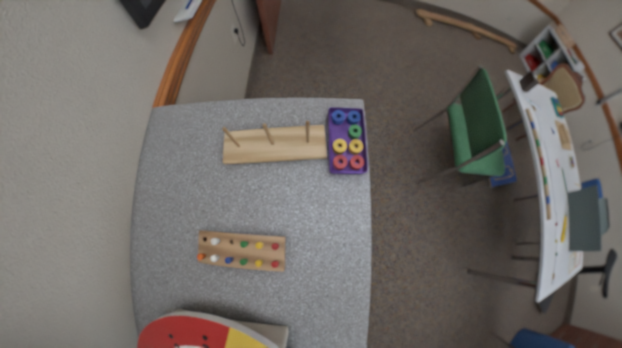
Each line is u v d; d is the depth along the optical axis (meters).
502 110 1.509
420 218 1.306
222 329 0.268
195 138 0.492
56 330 0.122
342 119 0.472
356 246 0.424
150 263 0.411
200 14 0.653
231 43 1.100
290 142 0.470
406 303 1.158
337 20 1.787
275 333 0.334
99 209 0.335
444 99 1.547
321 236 0.431
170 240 0.428
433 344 1.050
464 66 1.660
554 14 0.978
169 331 0.261
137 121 0.467
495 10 1.509
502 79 1.643
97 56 0.284
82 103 0.273
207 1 0.678
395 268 1.227
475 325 1.054
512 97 1.584
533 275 1.101
